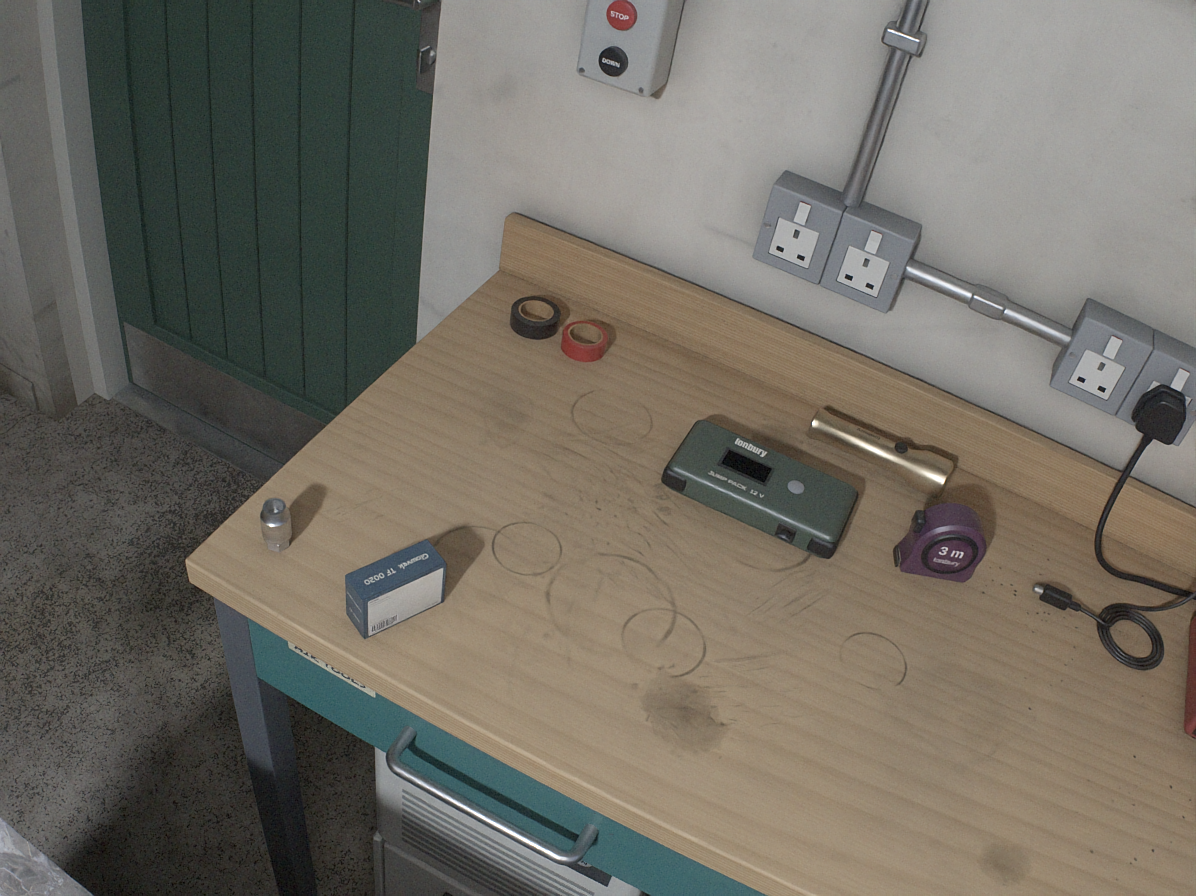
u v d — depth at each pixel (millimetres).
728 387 1102
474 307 1135
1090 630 925
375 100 1398
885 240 949
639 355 1117
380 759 1093
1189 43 748
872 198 974
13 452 1909
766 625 875
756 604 891
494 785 840
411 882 1283
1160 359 881
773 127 978
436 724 786
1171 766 818
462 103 1121
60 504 1839
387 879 1318
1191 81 765
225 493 1931
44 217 1727
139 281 1870
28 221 1694
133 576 1754
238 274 1743
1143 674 893
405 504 912
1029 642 903
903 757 796
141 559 1784
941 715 831
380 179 1478
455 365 1059
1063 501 1027
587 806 758
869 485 1024
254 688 957
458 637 818
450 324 1106
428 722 827
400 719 846
